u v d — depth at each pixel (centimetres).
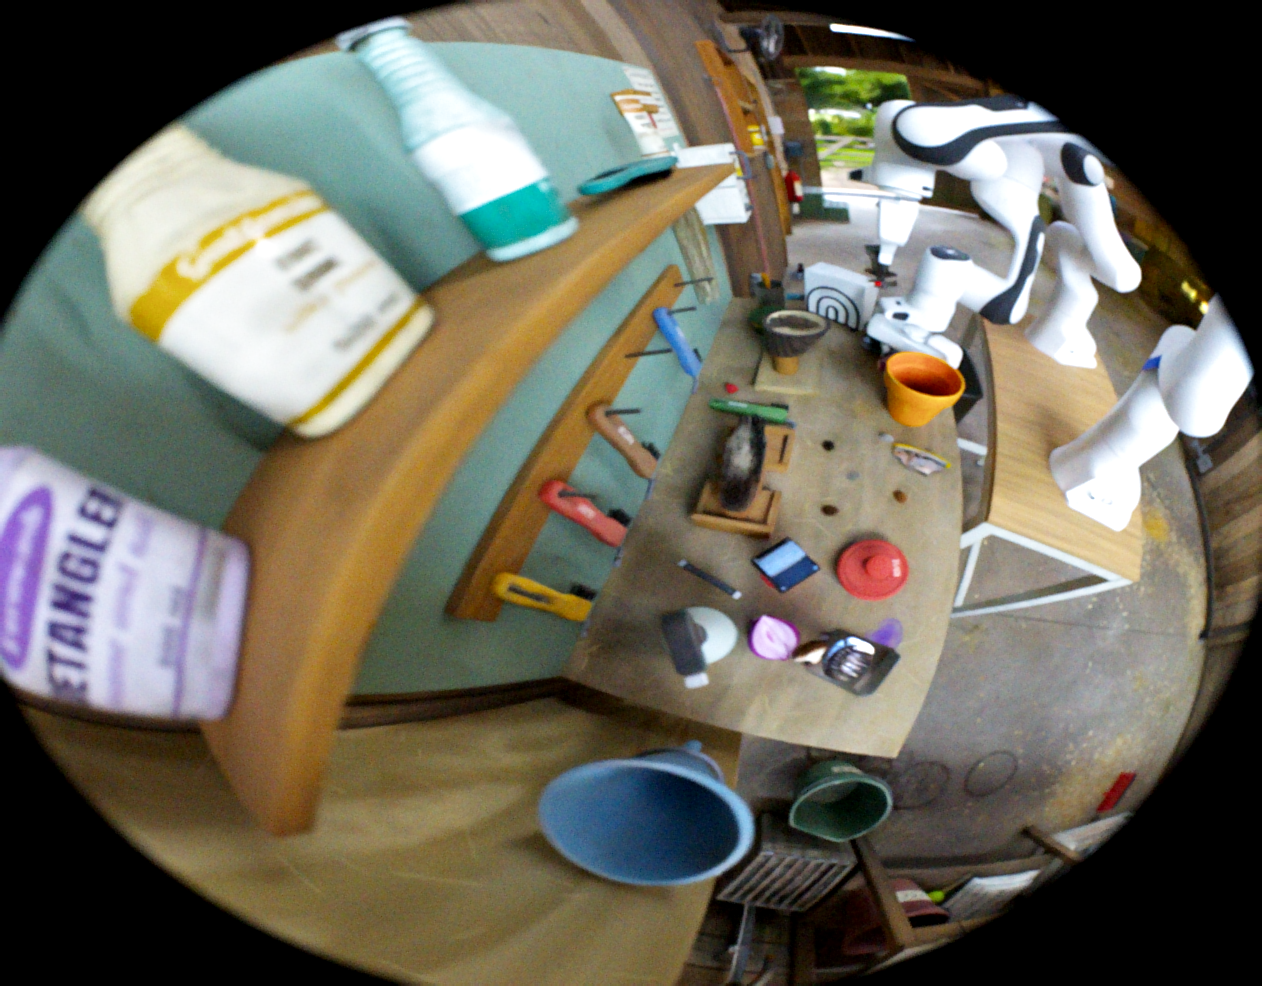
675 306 57.5
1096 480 28.2
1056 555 34.8
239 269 5.3
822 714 39.0
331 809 10.9
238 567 9.0
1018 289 27.4
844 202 258.8
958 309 161.9
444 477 10.5
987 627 90.5
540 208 13.1
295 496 10.8
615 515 44.7
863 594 44.3
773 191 159.9
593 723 46.4
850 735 35.8
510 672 41.5
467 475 30.0
